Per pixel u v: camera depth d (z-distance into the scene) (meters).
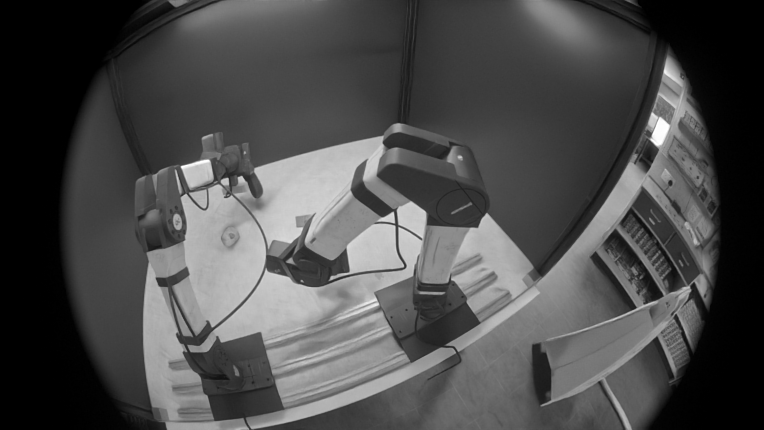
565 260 1.573
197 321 0.312
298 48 0.696
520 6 0.382
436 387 1.019
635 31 0.157
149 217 0.254
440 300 0.446
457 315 0.549
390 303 0.566
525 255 0.708
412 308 0.549
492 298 0.608
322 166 0.970
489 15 0.482
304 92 0.838
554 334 1.181
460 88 0.733
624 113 0.291
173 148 0.681
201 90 0.610
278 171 0.942
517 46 0.465
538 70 0.449
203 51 0.512
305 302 0.578
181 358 0.393
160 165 0.682
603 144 0.370
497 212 0.781
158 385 0.323
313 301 0.583
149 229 0.251
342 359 0.489
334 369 0.471
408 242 0.728
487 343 1.177
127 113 0.437
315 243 0.338
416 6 0.701
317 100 0.889
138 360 0.325
